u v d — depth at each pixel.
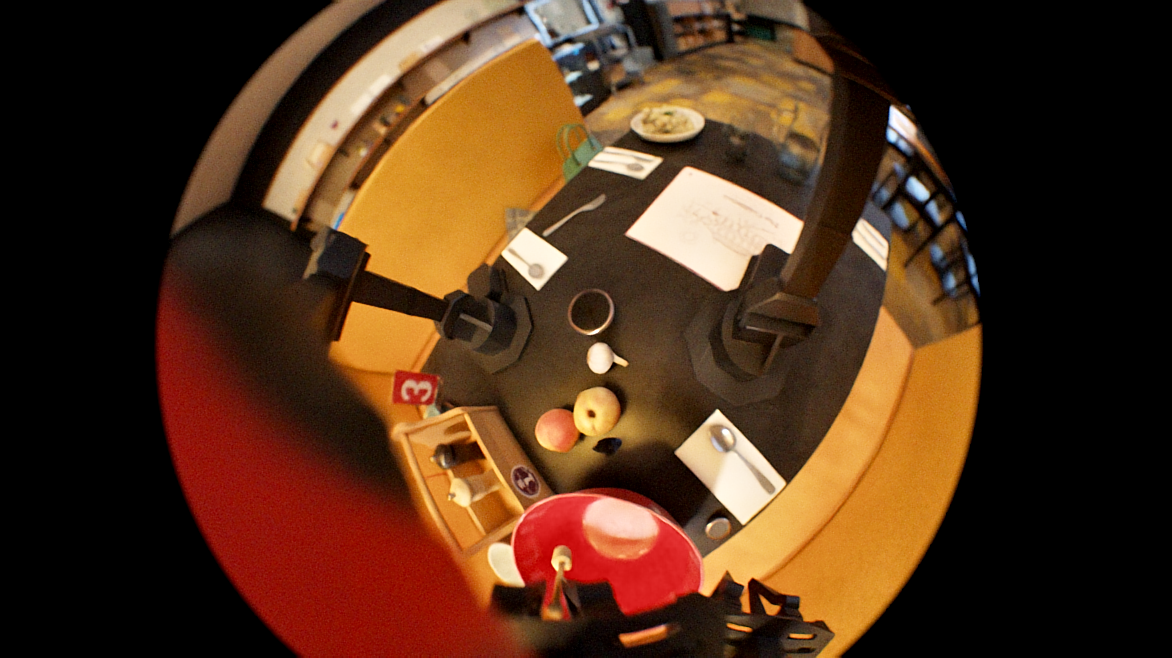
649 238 0.431
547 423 0.358
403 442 0.299
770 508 0.389
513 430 0.466
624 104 1.683
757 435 0.273
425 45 0.570
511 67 0.450
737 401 0.294
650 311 0.401
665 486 0.318
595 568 0.289
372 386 0.919
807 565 0.198
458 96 0.454
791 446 0.238
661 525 0.289
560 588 0.109
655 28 1.154
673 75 1.542
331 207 1.190
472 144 0.639
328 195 1.091
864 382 0.315
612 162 0.512
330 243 0.089
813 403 0.234
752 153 0.351
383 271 0.743
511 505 0.411
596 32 0.952
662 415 0.352
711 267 0.364
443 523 0.237
